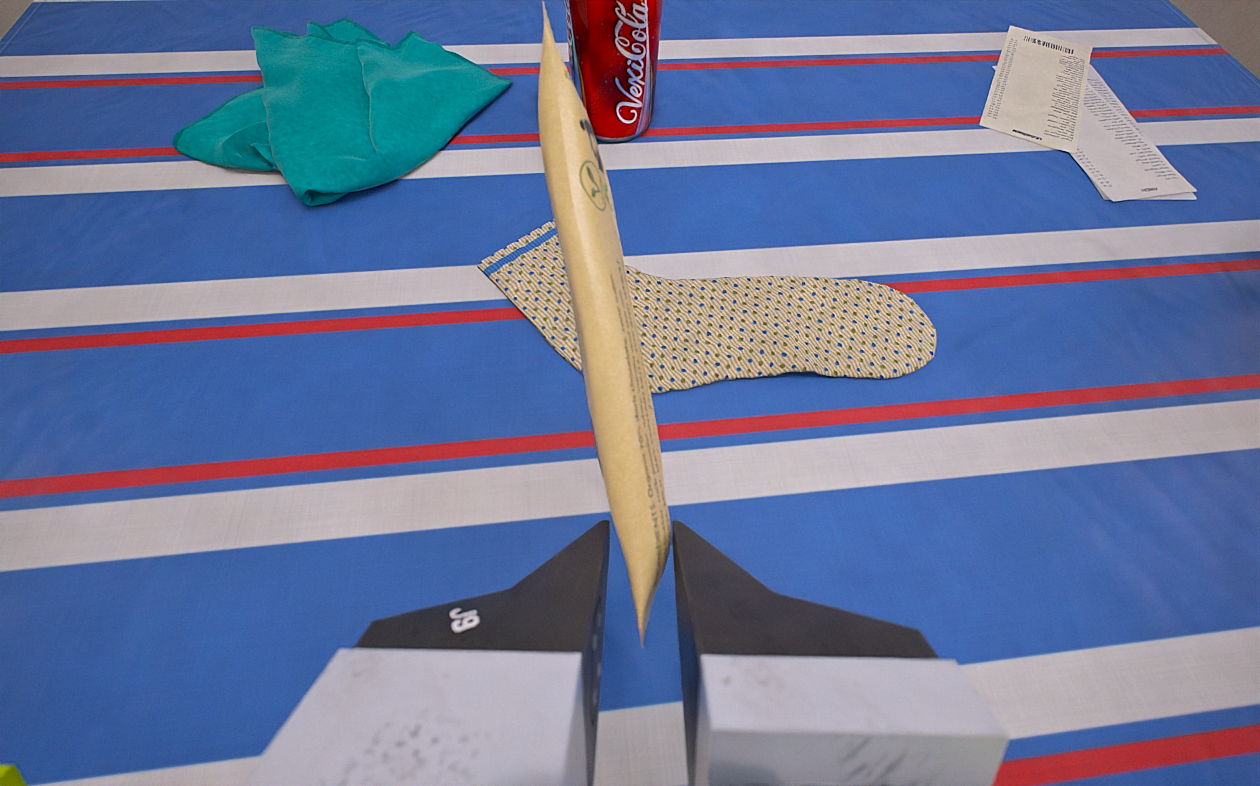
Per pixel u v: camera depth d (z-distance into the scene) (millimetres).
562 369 289
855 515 255
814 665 68
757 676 67
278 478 254
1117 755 211
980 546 249
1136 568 247
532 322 301
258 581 231
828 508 256
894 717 61
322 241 327
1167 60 463
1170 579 245
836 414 281
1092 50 466
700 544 115
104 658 215
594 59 326
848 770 61
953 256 340
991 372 297
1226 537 256
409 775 55
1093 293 329
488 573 236
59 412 266
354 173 332
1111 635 232
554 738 59
